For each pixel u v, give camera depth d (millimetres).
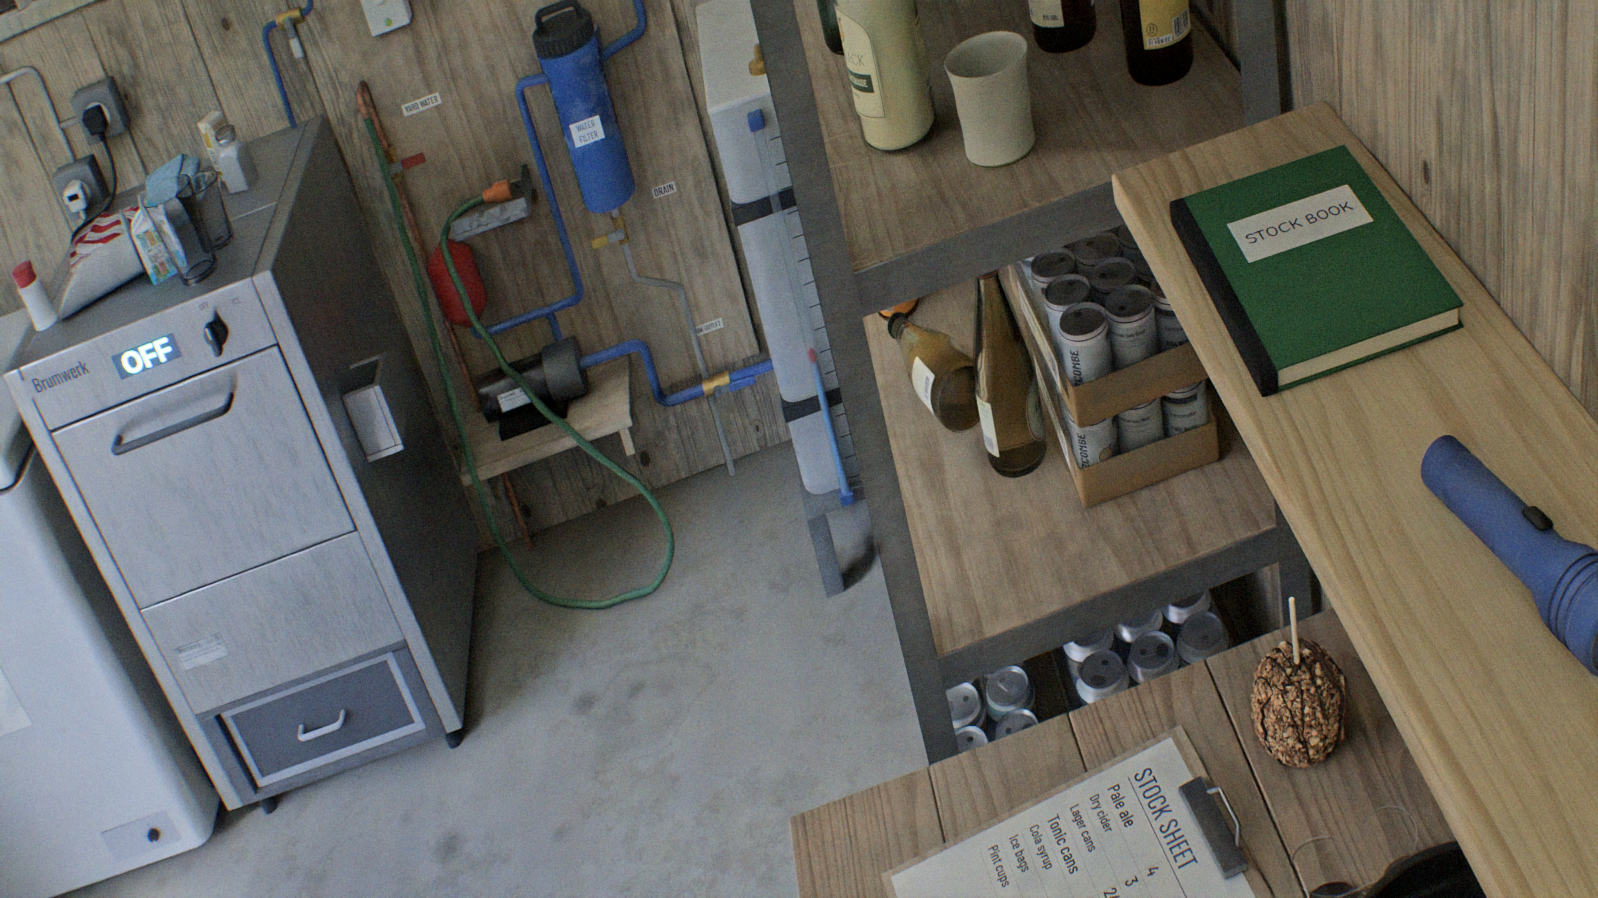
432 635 2800
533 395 2983
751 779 2709
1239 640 1967
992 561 1585
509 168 2982
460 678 2913
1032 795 1401
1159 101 1397
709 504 3327
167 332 2372
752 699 2858
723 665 2943
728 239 3162
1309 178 1125
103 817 2717
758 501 3298
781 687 2865
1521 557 789
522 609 3198
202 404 2439
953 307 1952
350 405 2595
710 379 3174
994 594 1548
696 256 3162
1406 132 1088
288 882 2747
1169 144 1336
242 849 2835
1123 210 1209
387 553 2651
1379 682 805
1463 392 938
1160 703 1449
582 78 2795
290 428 2497
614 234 2977
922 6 1674
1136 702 1457
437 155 2934
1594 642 738
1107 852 1329
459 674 2913
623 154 2912
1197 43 1468
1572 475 863
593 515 3389
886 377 1870
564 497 3360
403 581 2703
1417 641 799
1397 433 924
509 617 3187
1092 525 1593
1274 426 954
